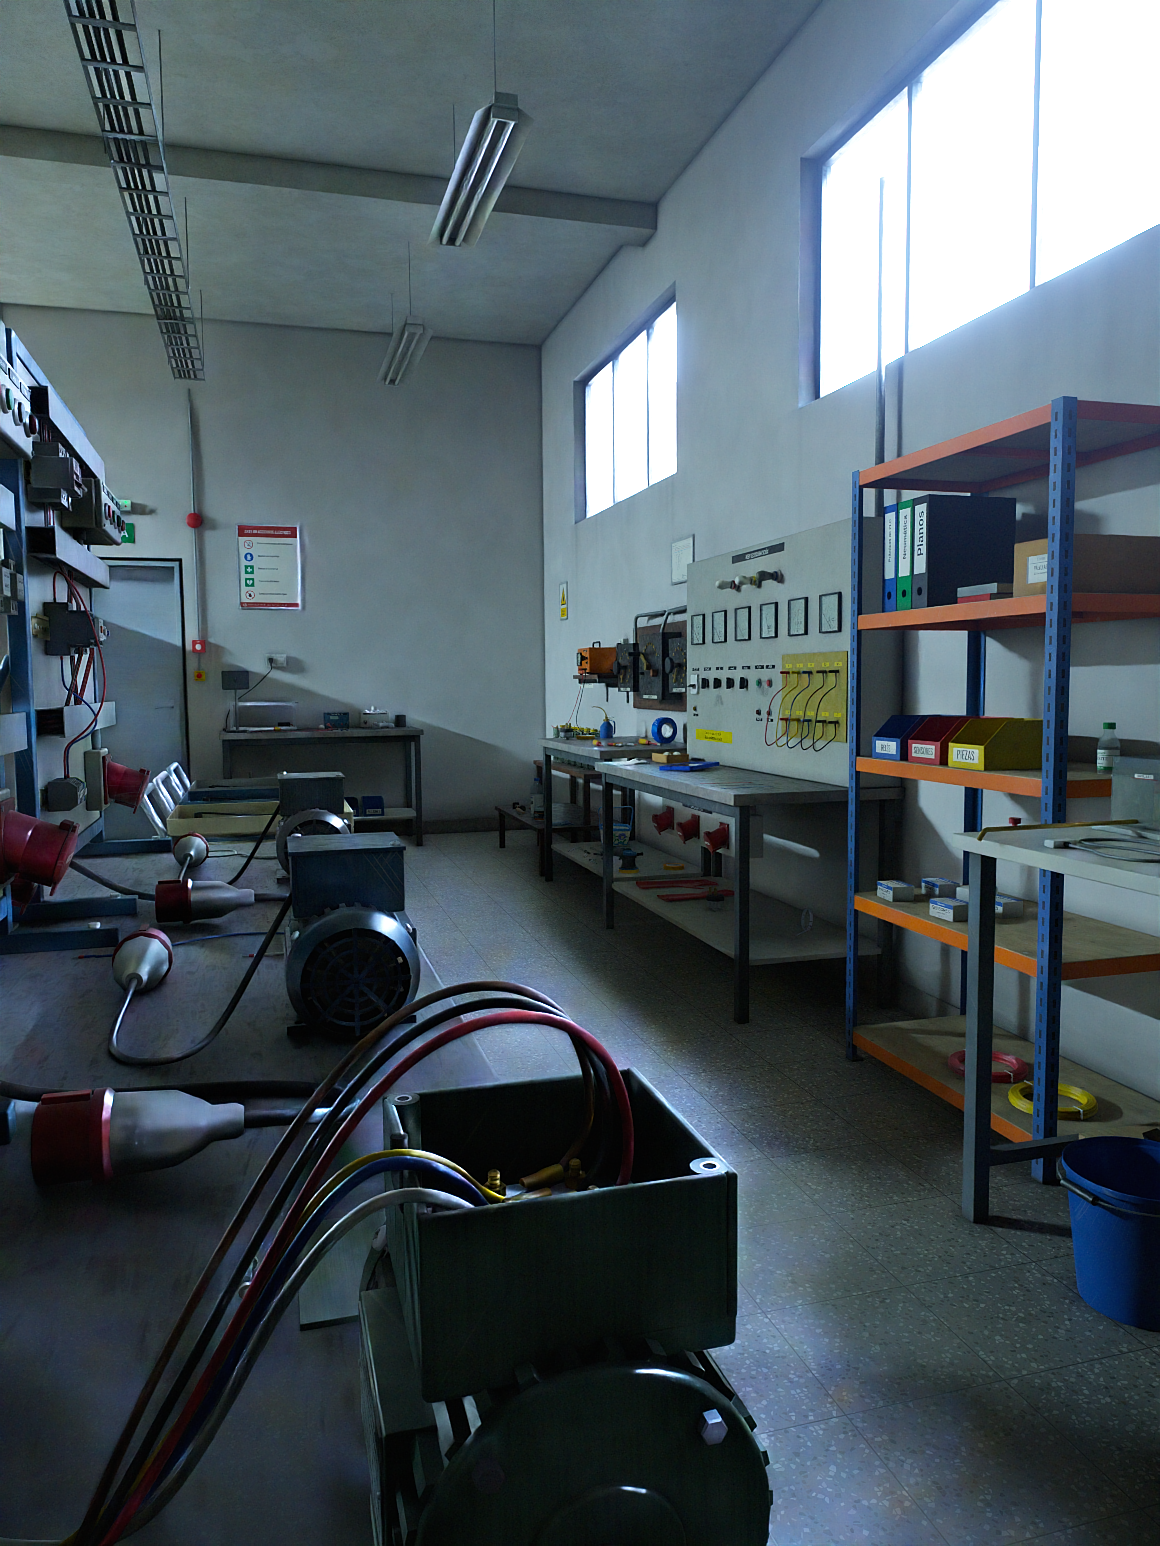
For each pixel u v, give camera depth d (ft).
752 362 16.108
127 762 26.309
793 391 14.912
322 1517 1.428
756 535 16.166
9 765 25.160
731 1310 1.179
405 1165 1.173
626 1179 1.288
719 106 16.340
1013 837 7.447
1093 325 9.557
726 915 14.658
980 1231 7.651
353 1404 1.651
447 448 27.414
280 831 5.849
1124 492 9.277
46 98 15.945
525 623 28.323
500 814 25.466
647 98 16.097
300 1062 3.146
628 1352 1.148
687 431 18.618
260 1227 1.305
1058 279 9.953
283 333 26.112
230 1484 1.488
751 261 16.031
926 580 9.939
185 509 25.800
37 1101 2.777
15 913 5.052
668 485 19.560
